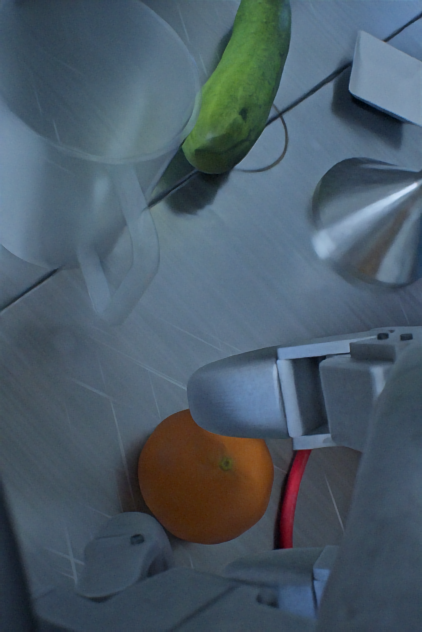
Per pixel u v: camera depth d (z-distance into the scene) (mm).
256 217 404
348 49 493
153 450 291
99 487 311
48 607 102
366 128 468
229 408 168
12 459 302
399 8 535
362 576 64
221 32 451
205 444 284
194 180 397
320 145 446
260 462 290
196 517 279
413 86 496
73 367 328
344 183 413
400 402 86
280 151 431
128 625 92
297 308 390
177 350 352
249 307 378
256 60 393
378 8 525
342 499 355
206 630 87
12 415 309
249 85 378
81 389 325
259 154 423
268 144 429
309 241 412
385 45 488
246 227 398
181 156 400
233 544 324
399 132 480
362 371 133
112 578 109
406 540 64
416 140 483
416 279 421
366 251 403
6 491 296
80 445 315
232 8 464
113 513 309
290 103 451
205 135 361
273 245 401
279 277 393
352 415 140
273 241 402
